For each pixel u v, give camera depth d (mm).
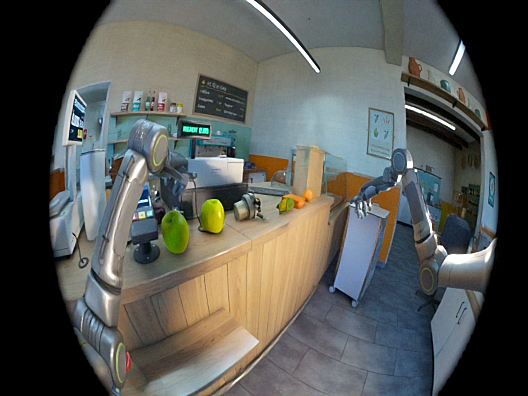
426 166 3658
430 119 2543
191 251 423
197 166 624
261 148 3464
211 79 2455
